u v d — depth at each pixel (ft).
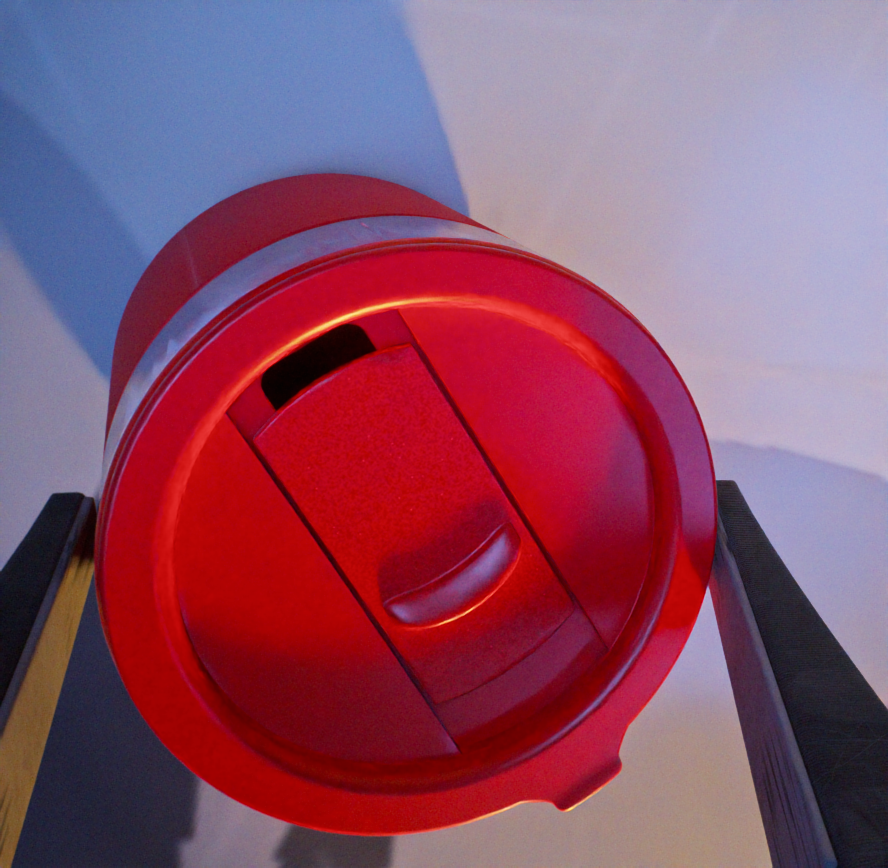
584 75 0.868
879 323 0.978
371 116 0.828
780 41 0.910
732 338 0.939
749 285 0.936
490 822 0.944
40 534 0.538
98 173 0.782
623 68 0.876
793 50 0.915
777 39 0.909
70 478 0.808
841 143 0.940
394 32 0.823
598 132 0.879
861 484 0.998
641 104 0.885
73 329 0.793
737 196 0.921
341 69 0.817
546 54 0.857
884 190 0.959
